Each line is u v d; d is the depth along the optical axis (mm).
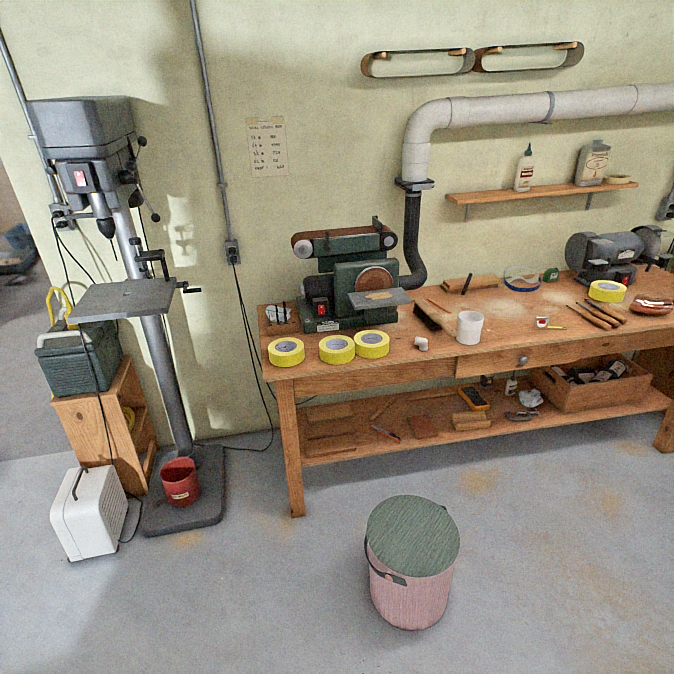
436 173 1969
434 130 1879
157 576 1779
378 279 1725
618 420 2469
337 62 1693
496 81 1833
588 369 2294
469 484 2108
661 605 1633
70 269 1879
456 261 2202
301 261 2050
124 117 1512
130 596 1716
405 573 1399
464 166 1977
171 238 1892
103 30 1526
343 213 1977
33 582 1785
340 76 1717
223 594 1705
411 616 1523
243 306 1968
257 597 1690
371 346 1600
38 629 1634
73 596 1728
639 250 2012
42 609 1694
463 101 1713
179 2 1526
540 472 2165
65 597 1727
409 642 1542
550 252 2279
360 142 1846
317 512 2005
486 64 1795
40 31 1500
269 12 1583
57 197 1712
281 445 2381
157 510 1989
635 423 2445
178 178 1784
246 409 2405
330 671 1477
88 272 1898
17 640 1607
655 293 2004
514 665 1479
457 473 2174
